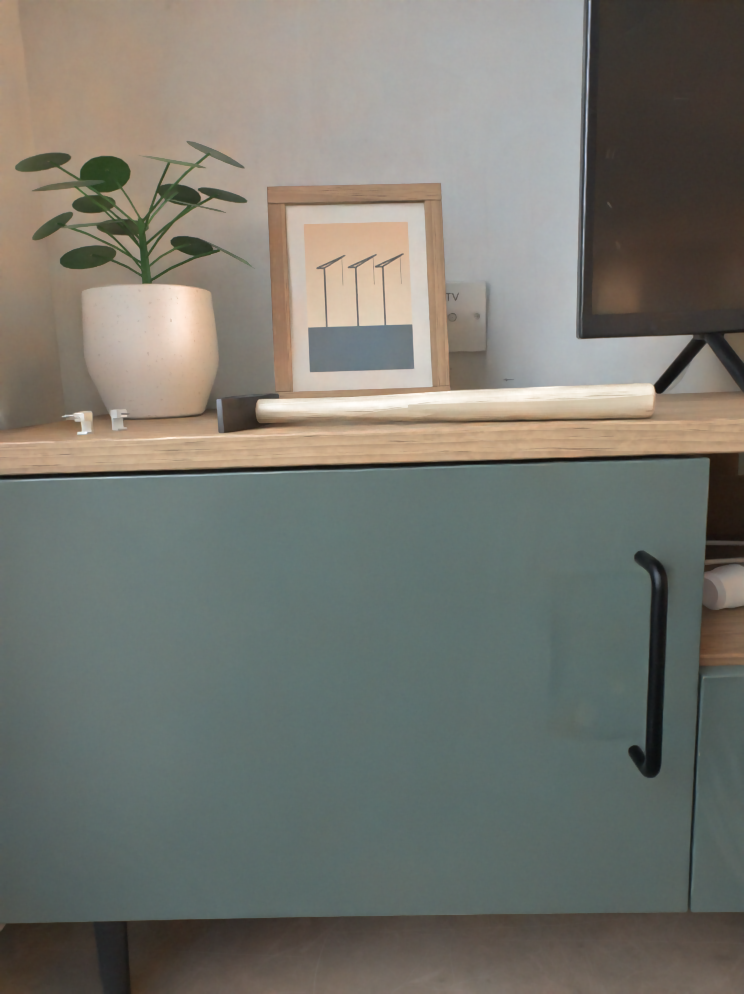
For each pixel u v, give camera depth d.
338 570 0.471
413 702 0.487
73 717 0.494
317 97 0.826
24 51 0.824
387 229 0.728
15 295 0.785
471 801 0.500
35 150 0.843
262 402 0.507
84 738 0.497
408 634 0.479
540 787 0.497
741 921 0.686
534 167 0.836
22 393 0.793
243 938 0.684
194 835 0.509
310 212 0.726
